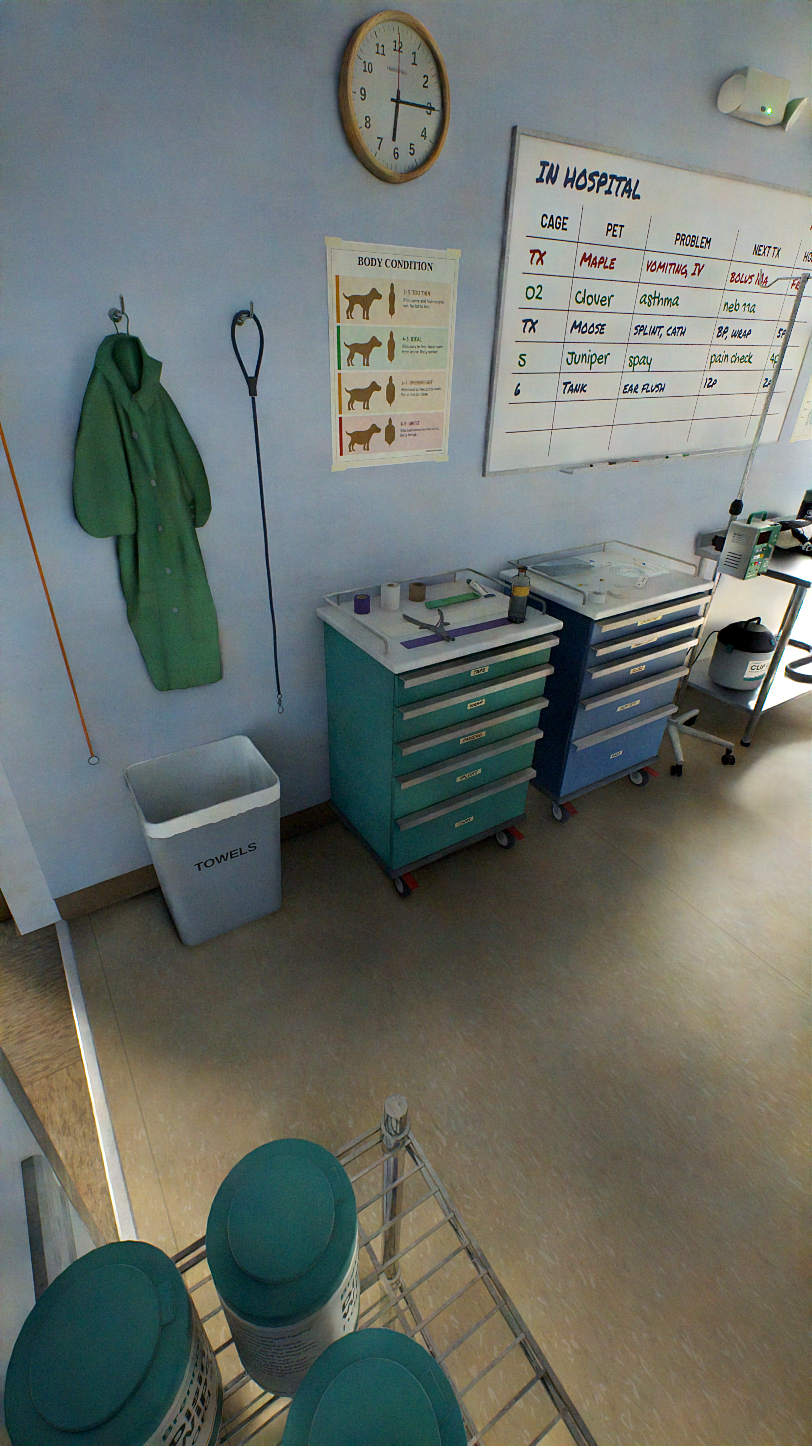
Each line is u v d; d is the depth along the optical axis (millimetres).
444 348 1918
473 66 1613
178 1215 1421
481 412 2092
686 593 2267
